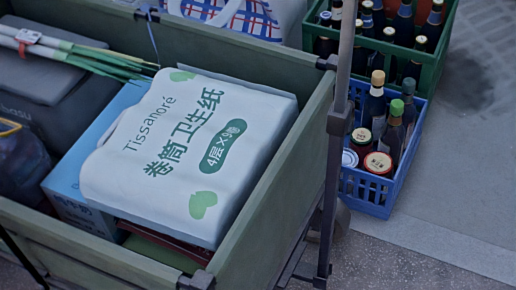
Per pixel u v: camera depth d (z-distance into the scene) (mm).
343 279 1468
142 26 1234
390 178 1525
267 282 1177
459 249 1520
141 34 1260
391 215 1577
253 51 1162
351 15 695
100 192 981
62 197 1100
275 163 980
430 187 1637
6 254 1205
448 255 1509
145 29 1237
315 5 1621
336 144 888
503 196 1623
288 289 1450
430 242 1531
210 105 1076
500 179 1657
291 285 1457
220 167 990
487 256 1509
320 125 1150
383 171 1479
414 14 1757
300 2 1793
